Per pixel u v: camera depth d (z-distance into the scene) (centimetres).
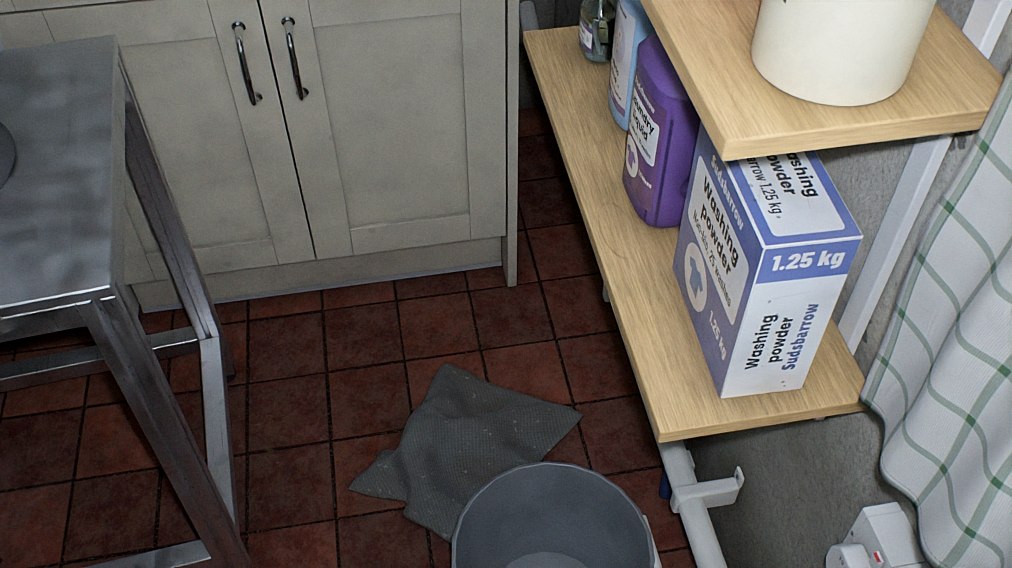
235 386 176.2
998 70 66.0
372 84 150.6
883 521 86.7
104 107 113.5
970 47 65.6
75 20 132.7
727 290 81.1
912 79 63.1
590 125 113.7
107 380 176.9
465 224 176.7
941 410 64.6
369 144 159.5
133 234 163.9
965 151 70.9
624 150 110.6
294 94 148.4
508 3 143.1
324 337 184.1
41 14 131.1
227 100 147.9
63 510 158.8
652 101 91.7
